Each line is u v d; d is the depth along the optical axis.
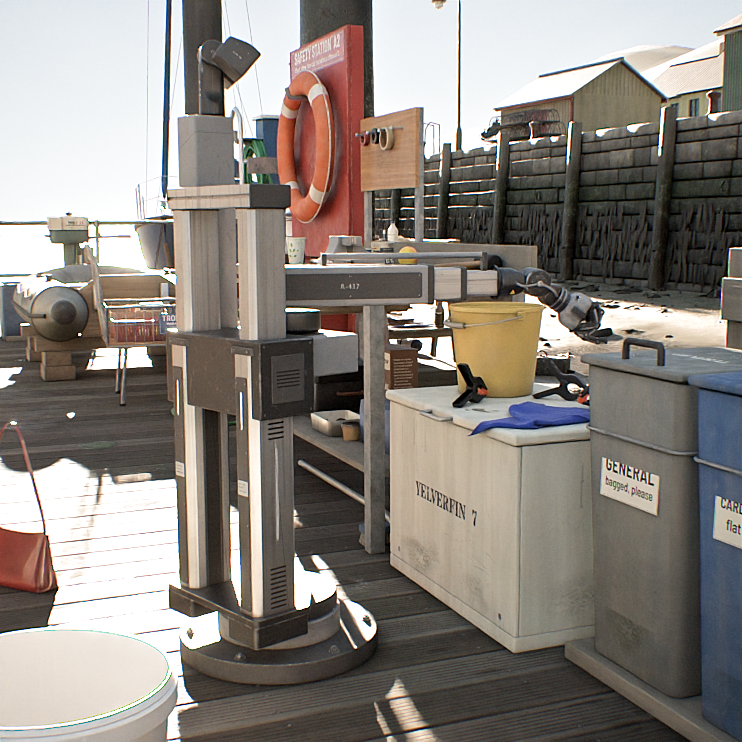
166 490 4.177
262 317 2.314
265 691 2.372
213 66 2.531
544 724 2.209
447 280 2.594
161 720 1.504
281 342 2.317
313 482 4.293
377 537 3.350
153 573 3.181
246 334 2.318
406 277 2.562
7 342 9.513
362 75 4.665
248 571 2.375
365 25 5.800
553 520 2.564
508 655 2.562
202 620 2.667
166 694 1.526
